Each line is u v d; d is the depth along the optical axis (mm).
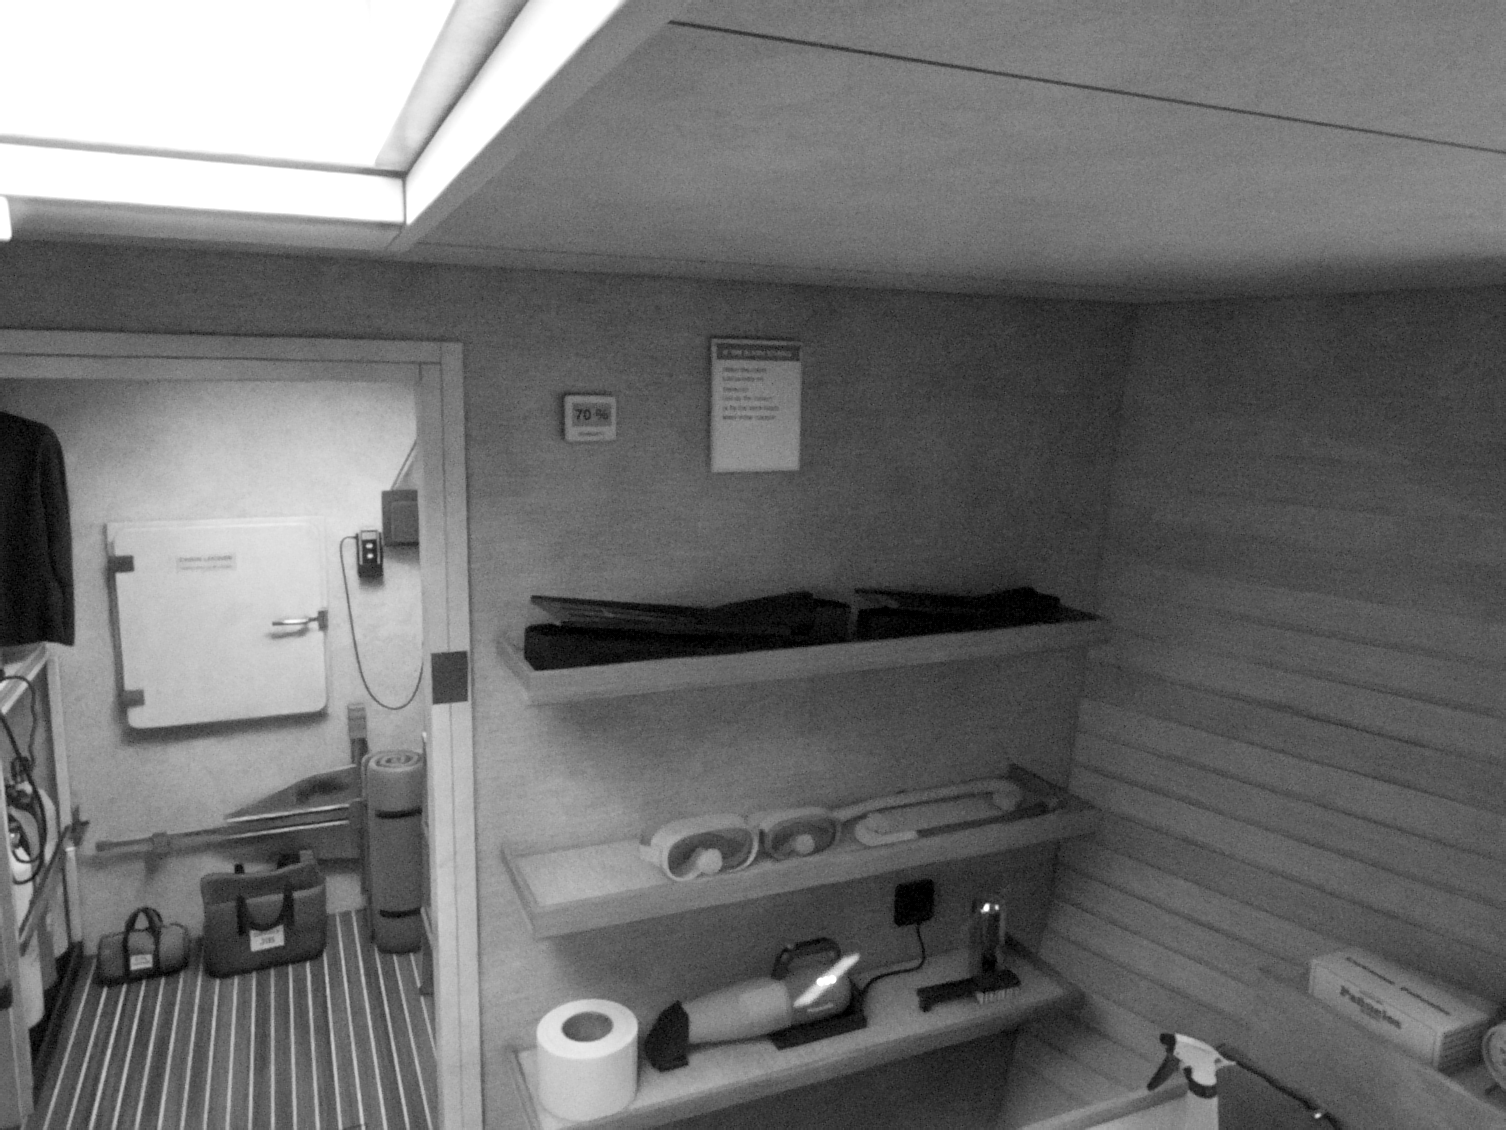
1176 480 1999
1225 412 1926
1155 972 2022
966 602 1862
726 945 1914
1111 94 581
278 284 1466
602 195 936
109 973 3239
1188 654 1979
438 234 1220
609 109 633
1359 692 1747
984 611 1814
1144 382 2050
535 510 1656
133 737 3376
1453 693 1641
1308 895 1811
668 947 1867
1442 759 1654
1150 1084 1321
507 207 1013
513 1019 1771
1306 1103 1454
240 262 1443
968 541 1990
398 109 600
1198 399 1966
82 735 3318
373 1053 2955
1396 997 1518
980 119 641
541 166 810
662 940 1860
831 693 1921
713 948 1904
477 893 1713
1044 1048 2179
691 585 1780
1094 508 2099
